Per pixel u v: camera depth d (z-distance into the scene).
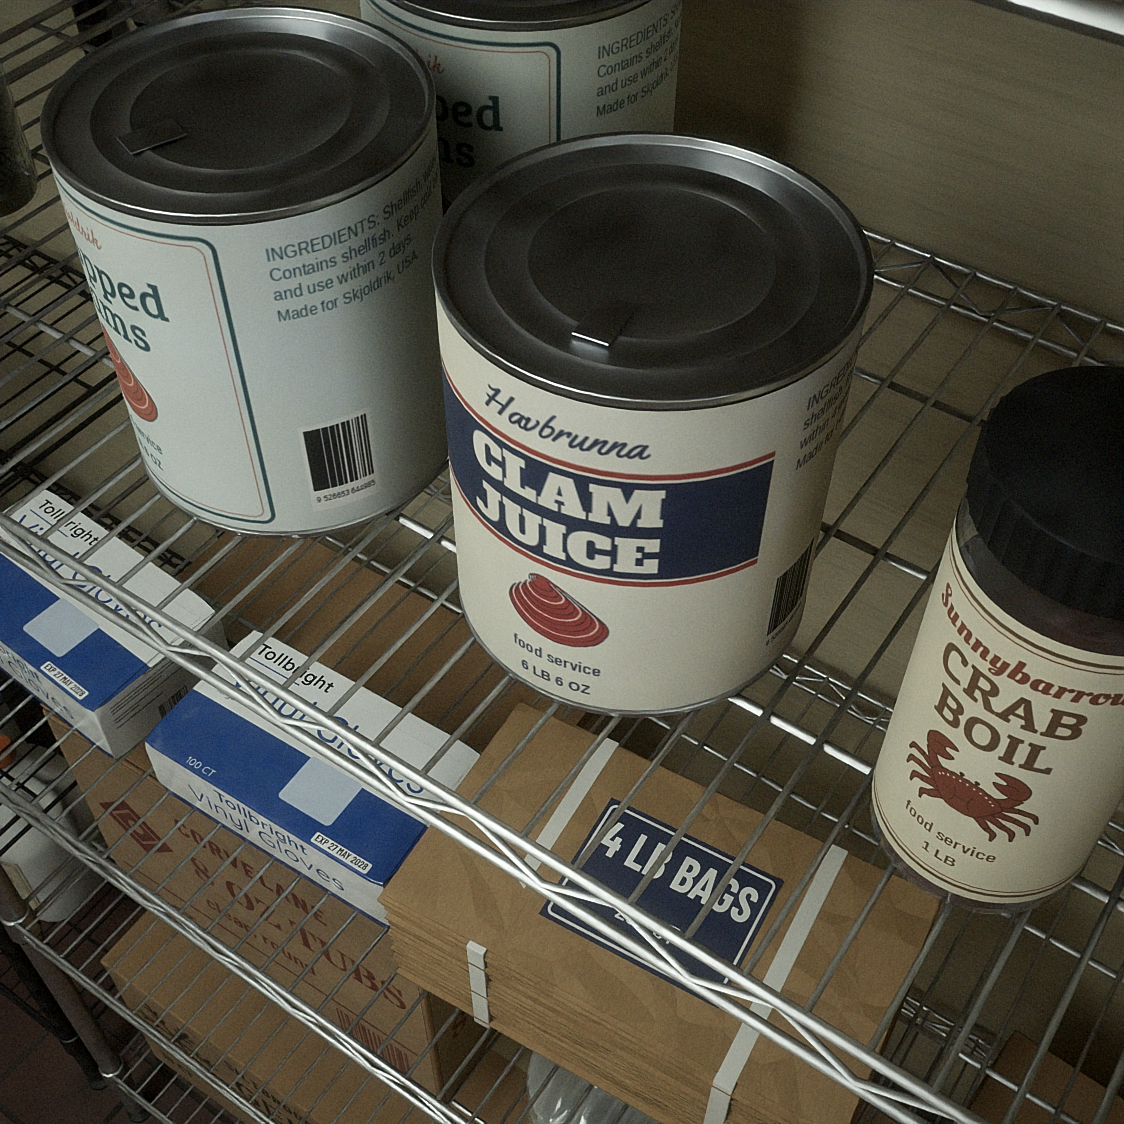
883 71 0.759
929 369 0.870
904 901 0.847
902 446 0.924
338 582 1.231
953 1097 1.465
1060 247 0.764
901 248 0.796
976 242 0.793
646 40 0.639
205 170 0.535
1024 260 0.782
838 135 0.801
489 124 0.644
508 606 0.559
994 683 0.429
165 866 1.251
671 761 1.361
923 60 0.741
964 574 0.422
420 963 0.885
